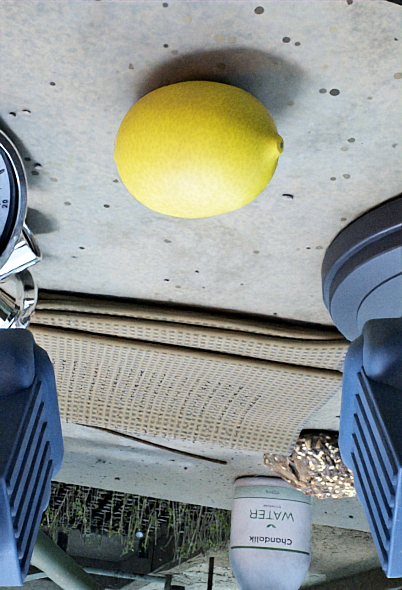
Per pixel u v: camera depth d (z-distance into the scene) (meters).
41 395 0.157
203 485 0.896
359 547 4.966
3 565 0.140
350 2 0.291
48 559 0.710
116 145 0.323
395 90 0.326
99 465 0.863
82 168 0.391
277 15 0.298
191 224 0.426
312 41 0.307
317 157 0.367
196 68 0.324
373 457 0.145
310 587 6.497
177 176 0.304
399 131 0.347
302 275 0.463
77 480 0.932
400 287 0.401
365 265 0.396
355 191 0.388
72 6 0.302
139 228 0.434
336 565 5.566
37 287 0.507
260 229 0.425
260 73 0.324
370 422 0.146
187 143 0.299
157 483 0.907
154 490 0.938
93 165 0.388
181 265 0.465
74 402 0.618
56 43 0.319
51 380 0.160
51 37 0.316
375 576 5.539
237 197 0.310
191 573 6.464
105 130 0.364
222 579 6.590
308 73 0.322
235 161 0.299
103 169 0.390
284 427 0.626
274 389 0.561
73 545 7.263
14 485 0.135
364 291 0.413
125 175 0.321
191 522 4.728
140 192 0.320
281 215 0.411
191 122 0.299
